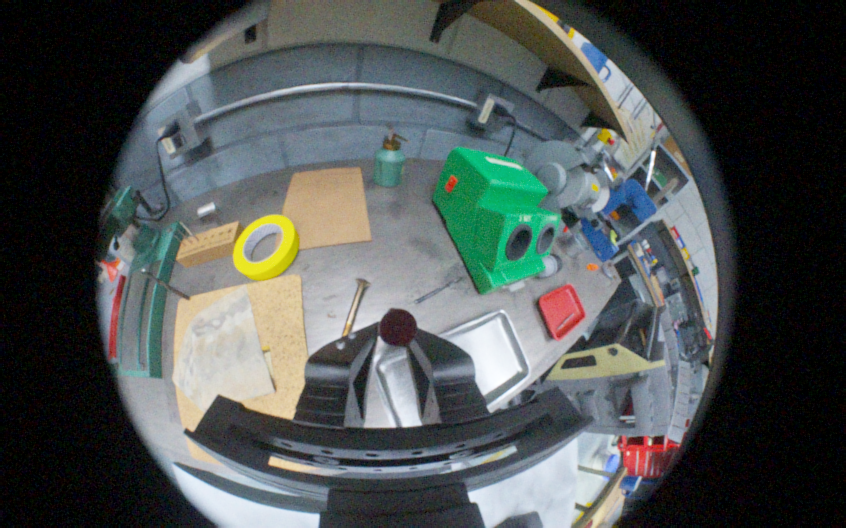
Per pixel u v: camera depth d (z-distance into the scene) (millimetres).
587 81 169
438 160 513
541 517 111
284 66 155
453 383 64
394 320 60
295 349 196
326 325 226
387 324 59
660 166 582
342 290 255
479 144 504
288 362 186
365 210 334
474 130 450
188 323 149
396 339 58
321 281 253
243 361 164
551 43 113
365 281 246
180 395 93
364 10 103
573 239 420
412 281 289
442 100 344
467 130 446
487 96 311
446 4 102
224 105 143
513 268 288
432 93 308
